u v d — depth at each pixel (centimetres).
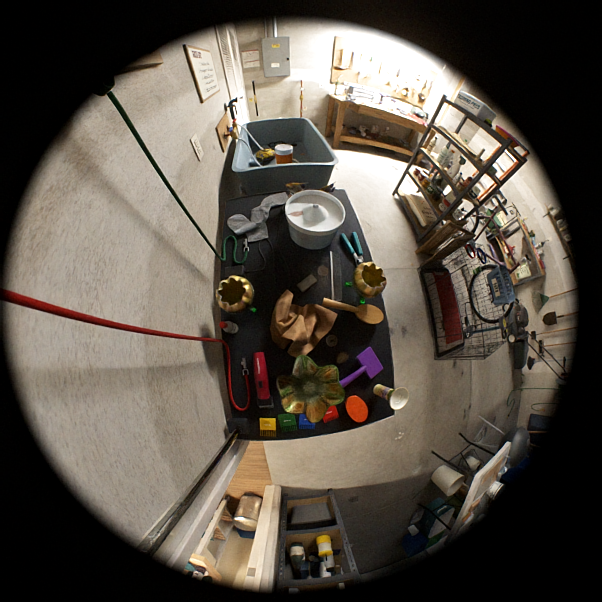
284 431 48.5
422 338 130.1
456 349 121.9
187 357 39.7
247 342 56.7
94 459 5.7
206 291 57.5
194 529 10.6
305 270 62.1
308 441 113.2
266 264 62.9
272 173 72.4
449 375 119.3
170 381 30.2
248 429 47.9
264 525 49.7
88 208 10.5
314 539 43.1
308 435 48.8
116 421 12.7
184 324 41.0
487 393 106.1
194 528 10.9
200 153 44.5
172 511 8.1
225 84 48.1
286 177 76.3
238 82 77.7
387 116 120.1
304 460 108.3
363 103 108.5
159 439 20.0
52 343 6.1
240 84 88.2
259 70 79.5
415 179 120.3
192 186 44.5
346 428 48.9
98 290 14.9
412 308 136.7
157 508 9.0
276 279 61.5
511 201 91.2
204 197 55.3
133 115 9.9
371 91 101.0
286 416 49.3
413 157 105.8
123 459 10.1
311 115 168.2
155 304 29.8
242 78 86.9
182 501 10.9
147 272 27.5
